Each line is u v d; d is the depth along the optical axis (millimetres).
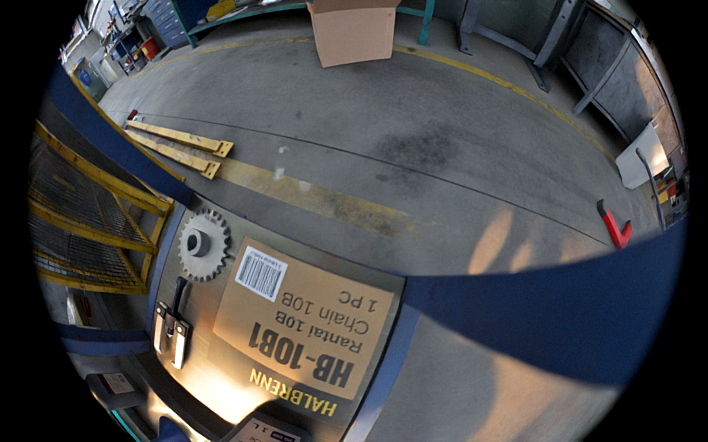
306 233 498
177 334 212
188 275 253
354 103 675
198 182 567
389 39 707
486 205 517
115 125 243
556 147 612
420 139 608
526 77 828
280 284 231
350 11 557
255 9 865
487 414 256
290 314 216
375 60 797
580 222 473
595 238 438
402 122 636
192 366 189
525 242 467
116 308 335
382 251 478
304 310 219
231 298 220
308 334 206
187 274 253
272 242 288
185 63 1034
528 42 911
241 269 237
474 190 539
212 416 242
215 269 260
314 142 609
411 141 605
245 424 124
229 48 997
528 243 465
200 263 262
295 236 496
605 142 669
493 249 467
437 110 662
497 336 58
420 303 175
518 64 891
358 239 491
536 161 579
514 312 55
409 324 242
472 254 465
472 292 95
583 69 570
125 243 273
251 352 191
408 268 460
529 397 246
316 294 227
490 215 505
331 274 237
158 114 773
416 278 224
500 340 55
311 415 154
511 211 507
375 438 262
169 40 1138
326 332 208
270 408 176
